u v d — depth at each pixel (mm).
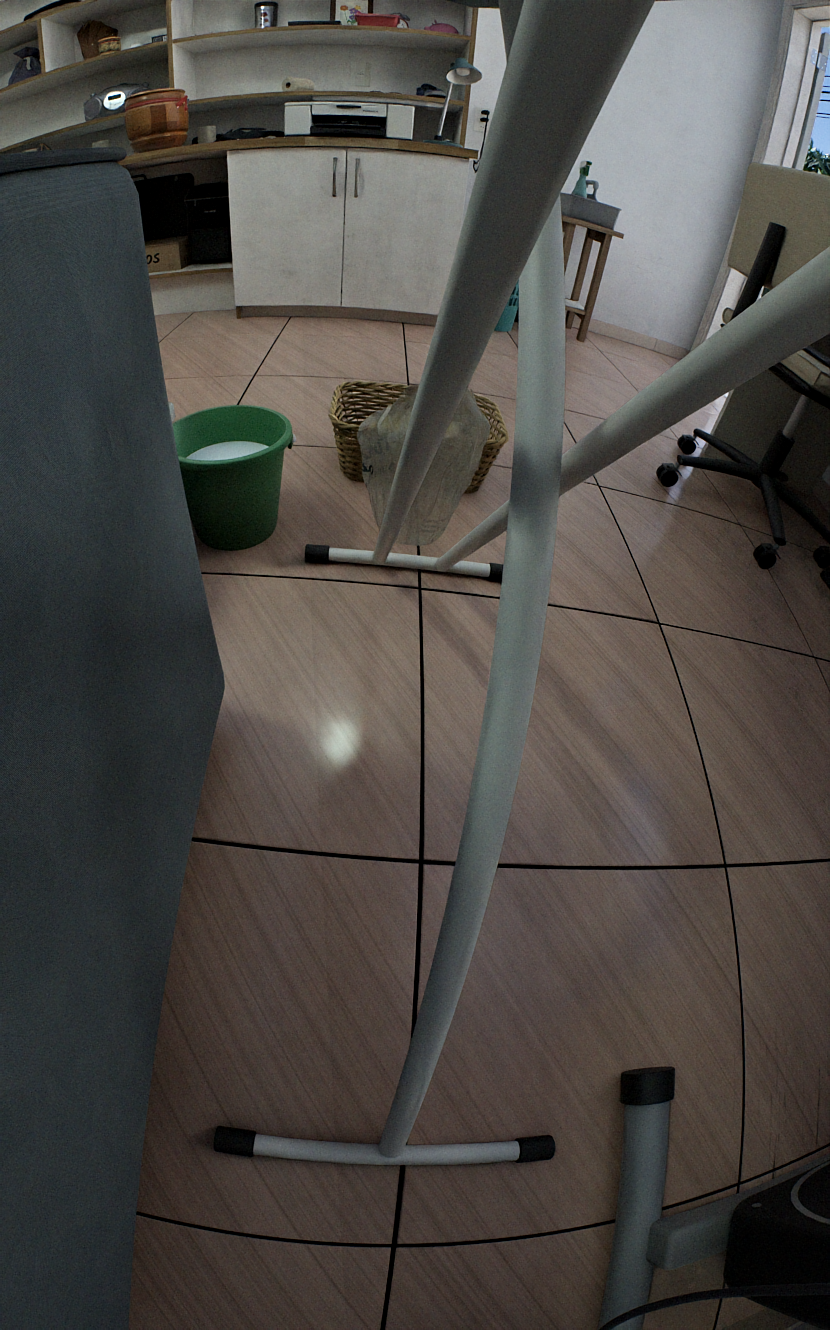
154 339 258
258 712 667
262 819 591
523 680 243
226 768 624
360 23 684
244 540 816
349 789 614
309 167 1084
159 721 378
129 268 202
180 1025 465
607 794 614
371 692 688
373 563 808
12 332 138
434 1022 313
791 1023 432
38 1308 132
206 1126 409
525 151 62
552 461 212
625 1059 439
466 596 791
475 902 281
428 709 677
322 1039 464
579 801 609
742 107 636
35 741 212
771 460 893
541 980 495
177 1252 327
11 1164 158
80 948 258
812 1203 187
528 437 212
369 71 953
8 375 145
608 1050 447
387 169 1074
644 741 657
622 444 215
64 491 207
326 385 1222
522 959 508
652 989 480
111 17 623
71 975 245
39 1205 170
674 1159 365
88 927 269
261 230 1296
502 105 53
